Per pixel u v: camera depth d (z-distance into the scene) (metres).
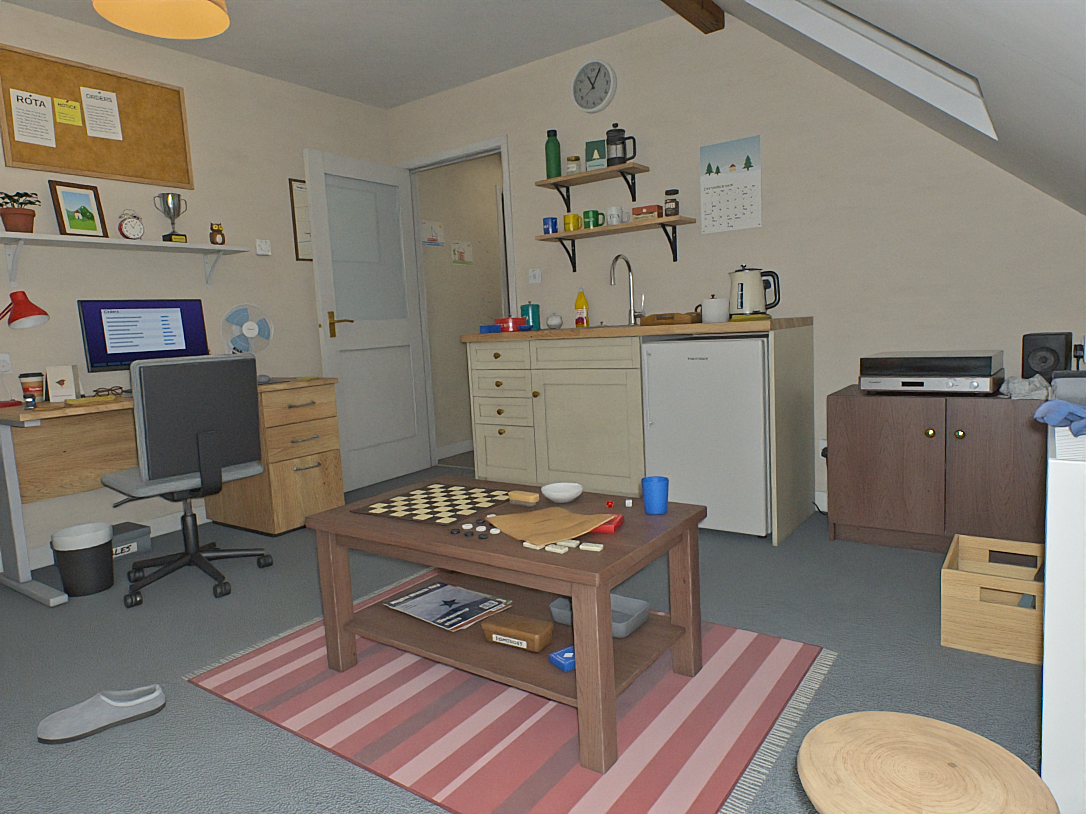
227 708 1.818
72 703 1.891
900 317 2.997
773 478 2.803
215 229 3.557
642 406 3.119
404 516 1.876
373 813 1.392
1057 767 0.963
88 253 3.211
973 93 2.139
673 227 3.544
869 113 2.973
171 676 2.010
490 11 3.260
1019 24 1.043
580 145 3.804
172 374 2.432
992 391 2.463
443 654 1.747
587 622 1.438
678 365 2.957
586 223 3.653
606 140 3.563
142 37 3.344
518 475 3.575
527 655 1.717
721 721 1.628
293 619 2.363
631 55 3.569
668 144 3.511
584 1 3.211
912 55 2.215
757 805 1.356
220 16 2.484
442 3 3.154
